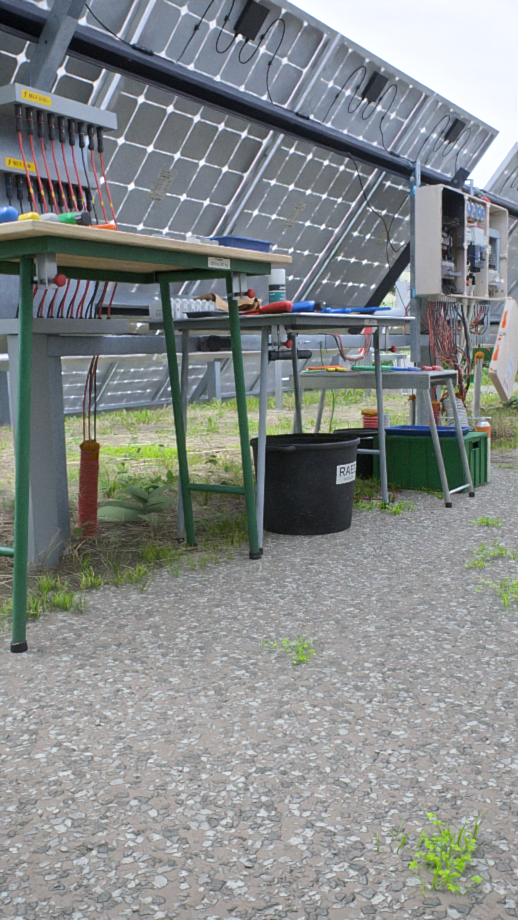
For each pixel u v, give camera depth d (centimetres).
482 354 578.5
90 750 132.5
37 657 173.6
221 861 102.9
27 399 174.8
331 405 893.5
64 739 136.4
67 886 98.8
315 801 116.0
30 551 242.3
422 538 271.3
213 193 365.5
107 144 303.3
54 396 255.4
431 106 434.9
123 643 180.6
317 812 113.2
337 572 233.0
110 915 93.6
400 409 754.9
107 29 260.5
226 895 96.5
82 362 377.1
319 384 342.0
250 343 333.4
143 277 251.5
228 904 94.9
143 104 302.1
